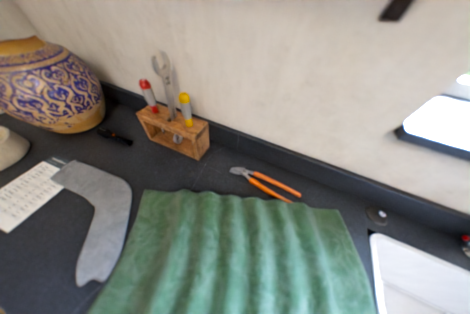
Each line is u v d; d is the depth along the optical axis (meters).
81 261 0.319
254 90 0.387
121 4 0.372
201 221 0.364
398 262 0.449
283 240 0.350
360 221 0.431
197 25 0.334
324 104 0.341
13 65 0.361
